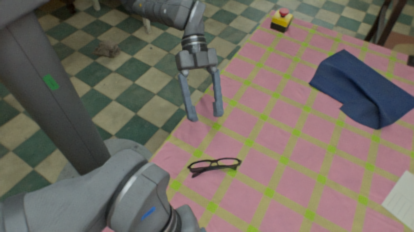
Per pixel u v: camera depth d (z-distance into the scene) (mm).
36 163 1443
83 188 254
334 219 634
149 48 2083
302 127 800
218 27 2295
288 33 1095
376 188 688
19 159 1454
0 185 1362
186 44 634
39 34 625
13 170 1414
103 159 1079
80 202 244
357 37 2293
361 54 1030
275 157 733
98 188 259
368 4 2647
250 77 924
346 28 2371
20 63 612
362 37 2296
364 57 1020
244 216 630
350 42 1076
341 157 741
